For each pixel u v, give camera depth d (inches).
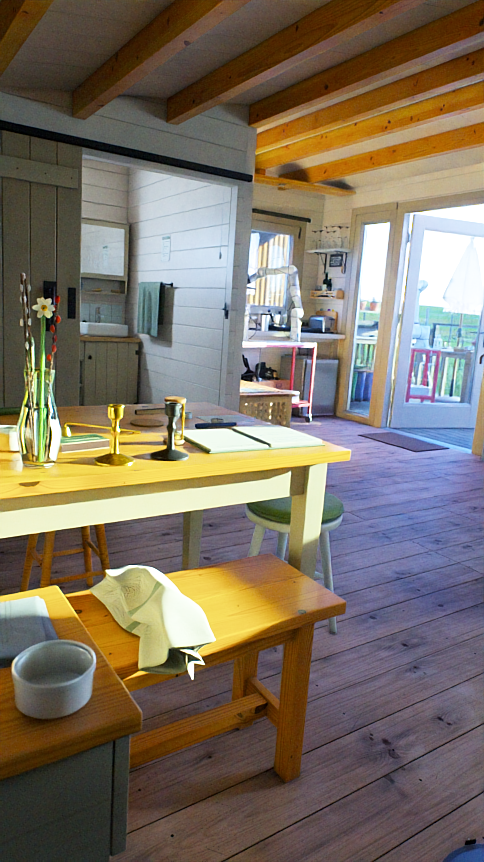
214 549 105.87
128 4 83.48
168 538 109.47
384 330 230.93
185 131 137.29
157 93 128.74
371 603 89.60
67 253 126.31
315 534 60.73
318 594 53.22
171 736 51.14
